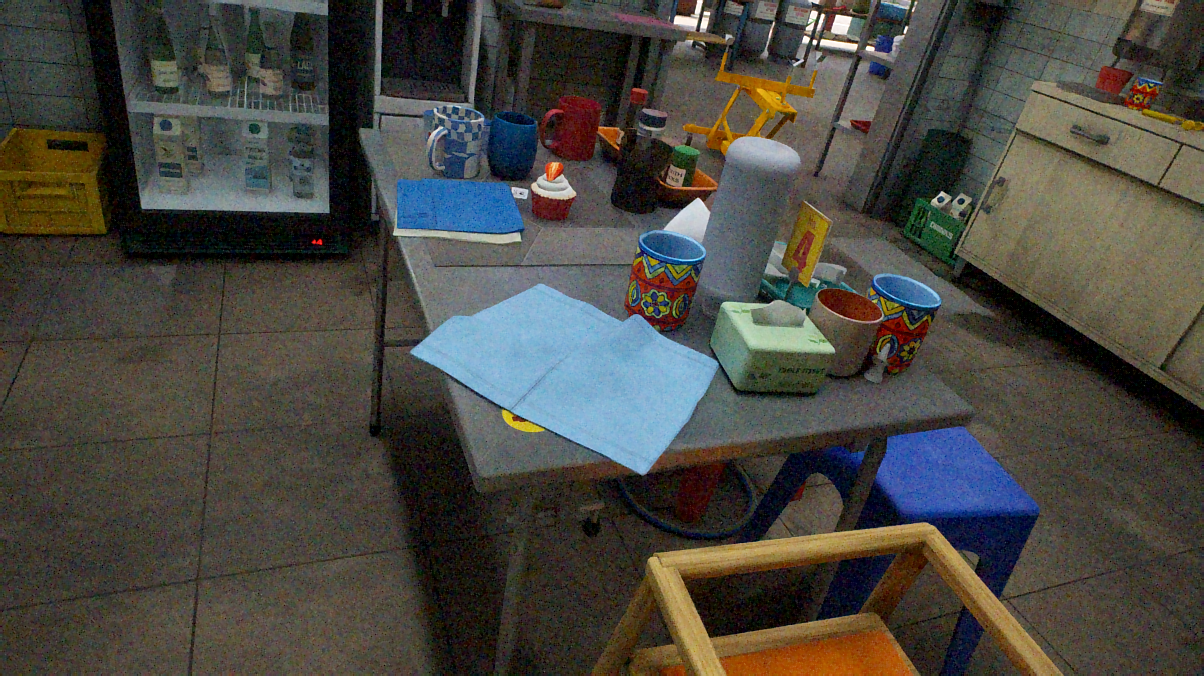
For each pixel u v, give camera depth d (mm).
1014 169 2859
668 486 1716
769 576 1535
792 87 3602
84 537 1314
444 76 2441
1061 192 2691
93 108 2334
